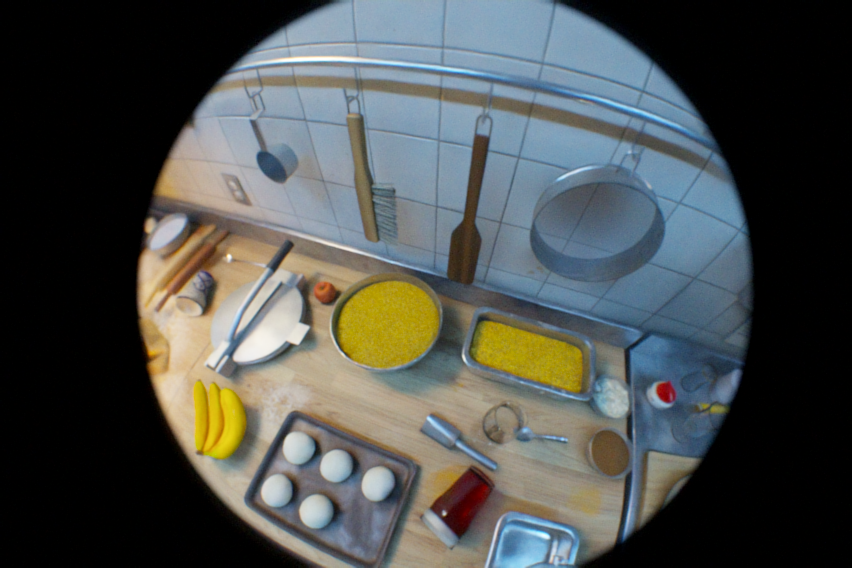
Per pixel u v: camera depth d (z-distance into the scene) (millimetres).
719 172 356
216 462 529
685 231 462
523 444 611
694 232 456
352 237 797
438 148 503
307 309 794
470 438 615
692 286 549
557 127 410
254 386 649
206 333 722
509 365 651
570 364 659
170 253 896
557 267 527
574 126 400
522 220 571
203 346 697
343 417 625
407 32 360
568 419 649
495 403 666
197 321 742
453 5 315
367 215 594
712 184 378
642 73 306
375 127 504
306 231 845
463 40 351
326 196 694
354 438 580
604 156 419
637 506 523
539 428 634
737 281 489
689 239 471
